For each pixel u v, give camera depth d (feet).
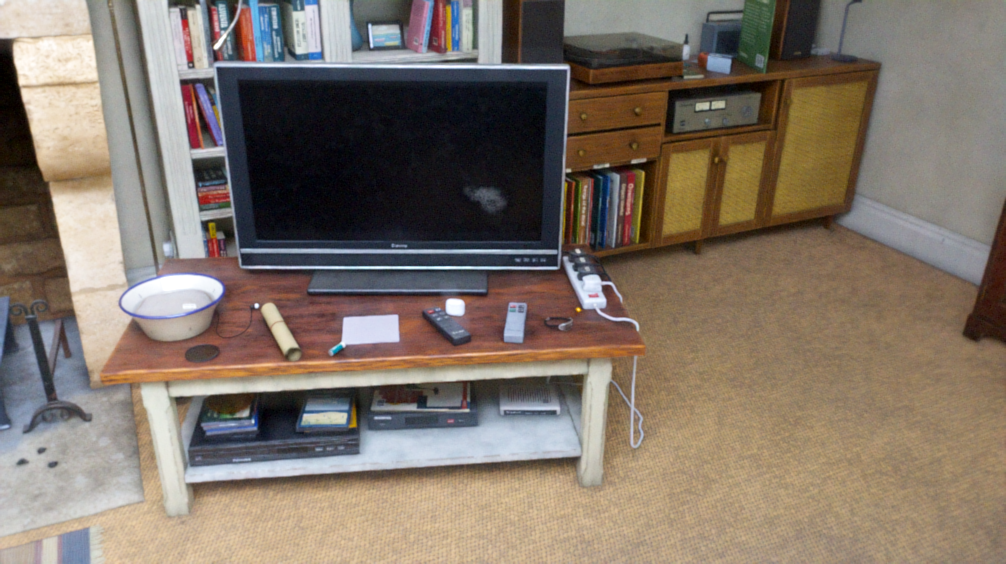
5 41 8.700
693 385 8.951
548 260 7.723
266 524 6.926
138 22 8.547
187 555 6.596
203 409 7.420
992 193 10.992
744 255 12.177
